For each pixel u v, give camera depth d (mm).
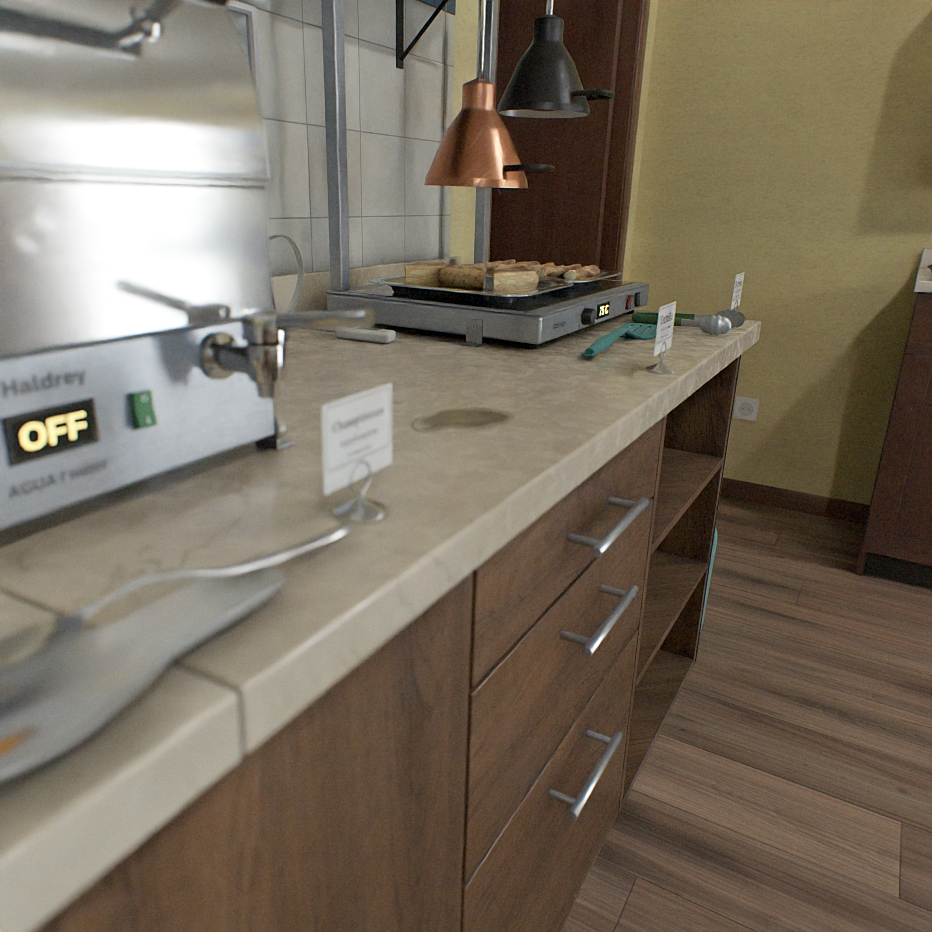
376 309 1278
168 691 365
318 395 886
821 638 2089
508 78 2796
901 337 2618
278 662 391
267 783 450
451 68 1677
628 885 1329
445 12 1621
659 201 2876
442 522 557
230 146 563
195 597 430
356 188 1473
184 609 422
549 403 882
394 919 633
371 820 568
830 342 2725
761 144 2666
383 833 588
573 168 2767
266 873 466
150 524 541
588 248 2818
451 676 643
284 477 634
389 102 1513
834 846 1427
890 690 1881
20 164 437
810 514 2905
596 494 898
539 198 2857
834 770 1613
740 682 1887
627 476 999
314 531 537
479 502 595
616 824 1453
